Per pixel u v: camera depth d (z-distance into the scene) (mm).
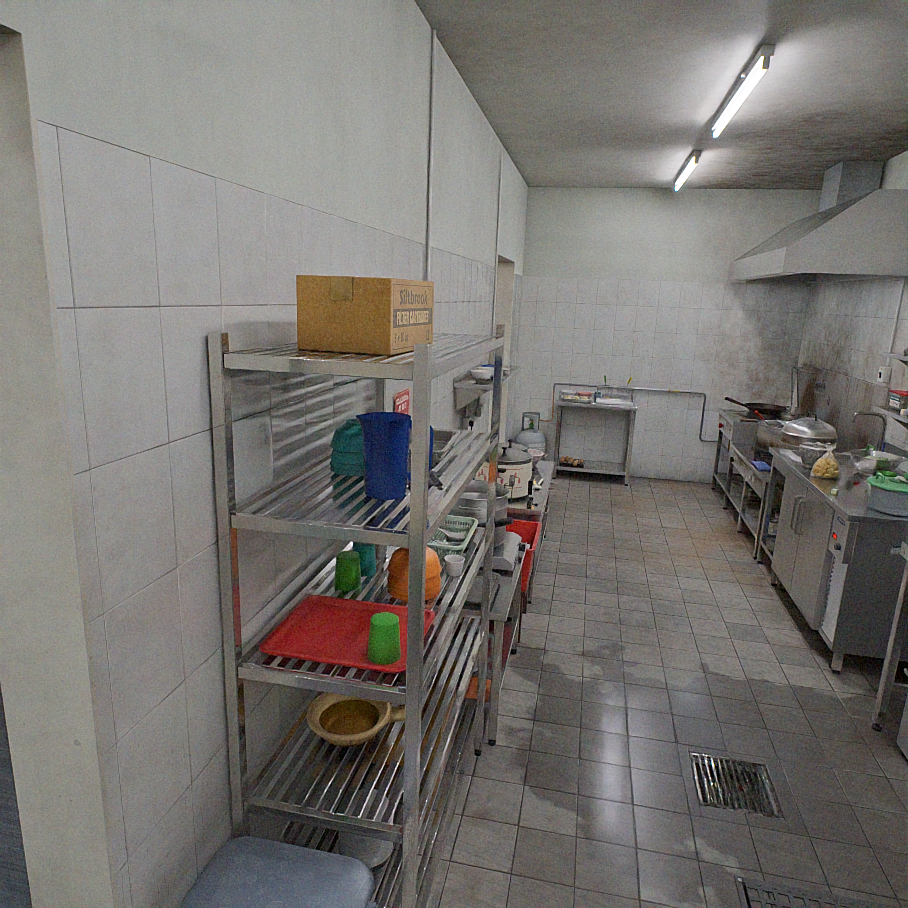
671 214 6261
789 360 6340
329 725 1821
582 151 4817
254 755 1681
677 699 3048
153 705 1247
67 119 933
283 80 1530
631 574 4420
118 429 1089
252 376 1507
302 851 1461
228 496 1373
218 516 1387
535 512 3783
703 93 3377
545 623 3707
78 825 1154
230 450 1365
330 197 1848
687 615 3876
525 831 2260
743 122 3881
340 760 1705
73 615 1050
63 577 1037
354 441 1698
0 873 1553
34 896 1219
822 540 3425
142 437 1150
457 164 3366
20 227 914
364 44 1998
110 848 1160
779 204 6060
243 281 1433
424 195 2804
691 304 6404
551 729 2799
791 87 3230
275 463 1657
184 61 1174
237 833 1576
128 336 1094
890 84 3129
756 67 2852
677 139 4349
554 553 4728
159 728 1272
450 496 1575
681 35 2657
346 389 2099
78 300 982
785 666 3365
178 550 1283
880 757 2708
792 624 3814
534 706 2951
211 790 1485
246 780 1563
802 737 2813
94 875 1175
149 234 1123
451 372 3661
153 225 1131
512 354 6396
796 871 2144
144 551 1182
